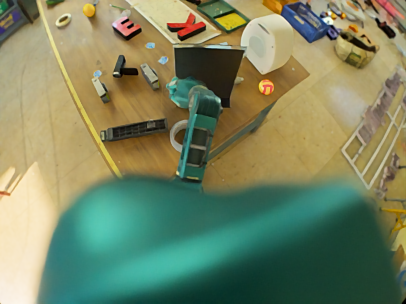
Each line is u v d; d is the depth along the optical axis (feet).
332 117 6.051
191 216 0.264
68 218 0.270
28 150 5.172
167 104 2.896
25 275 4.060
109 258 0.197
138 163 2.646
